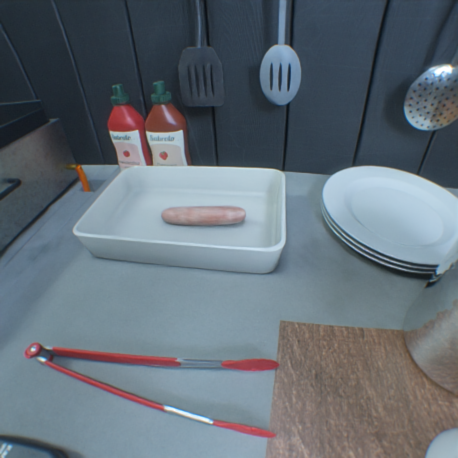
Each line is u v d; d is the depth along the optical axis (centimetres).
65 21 43.1
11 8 43.3
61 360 27.0
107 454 20.3
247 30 40.2
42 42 46.3
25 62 49.5
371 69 40.4
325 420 21.7
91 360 27.2
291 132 51.0
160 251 34.9
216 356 27.6
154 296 33.8
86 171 62.0
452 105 36.1
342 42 38.5
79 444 20.8
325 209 41.3
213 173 47.9
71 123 58.0
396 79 40.2
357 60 39.8
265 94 42.6
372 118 45.6
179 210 41.9
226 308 32.1
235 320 30.8
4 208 39.8
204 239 40.5
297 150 53.2
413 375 23.9
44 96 54.2
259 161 56.6
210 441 21.1
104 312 32.1
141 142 50.8
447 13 33.4
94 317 31.5
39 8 42.4
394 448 19.5
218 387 25.0
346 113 46.2
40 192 47.2
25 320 31.0
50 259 39.5
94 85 50.8
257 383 25.1
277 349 27.7
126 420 22.5
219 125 52.9
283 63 37.7
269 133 52.0
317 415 22.1
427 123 39.0
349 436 20.5
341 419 21.6
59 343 28.6
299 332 29.0
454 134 43.5
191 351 28.1
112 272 37.1
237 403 23.7
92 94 52.2
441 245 33.3
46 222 47.2
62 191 55.5
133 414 22.9
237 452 20.3
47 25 44.1
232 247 32.3
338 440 20.3
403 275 34.0
